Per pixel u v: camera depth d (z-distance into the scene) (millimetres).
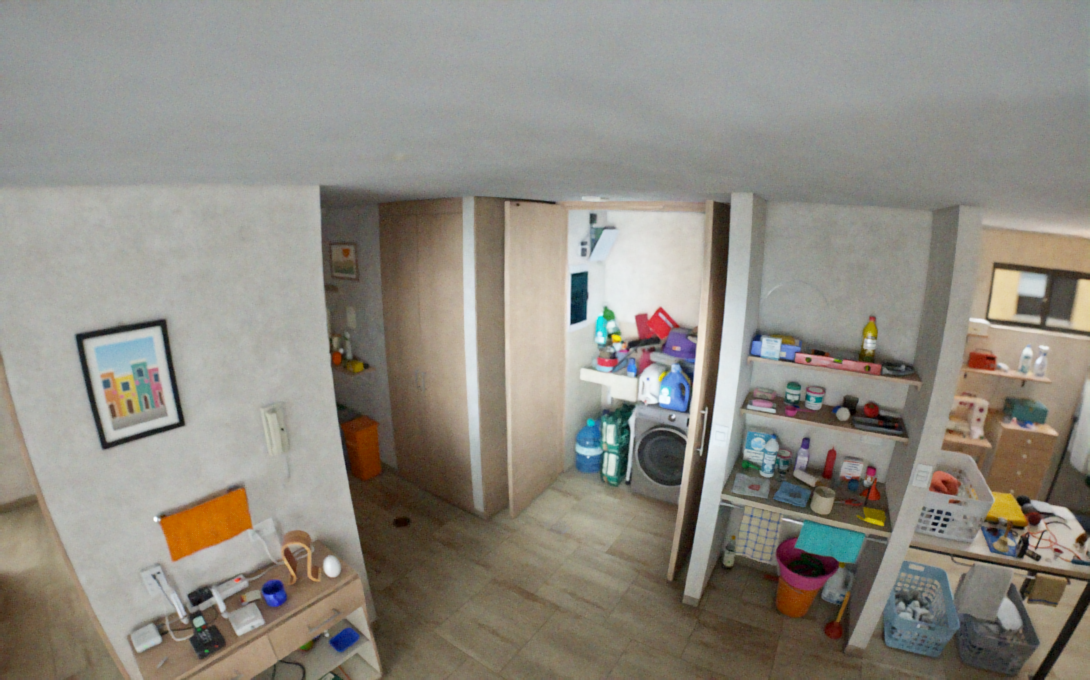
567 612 2418
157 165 876
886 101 461
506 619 2351
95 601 1050
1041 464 2473
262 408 1602
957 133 534
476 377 3077
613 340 4164
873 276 2110
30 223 887
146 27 263
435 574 2691
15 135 441
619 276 4208
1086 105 318
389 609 2352
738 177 1416
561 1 308
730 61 413
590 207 3438
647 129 779
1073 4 180
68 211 974
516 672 1987
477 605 2449
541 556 2923
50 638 1570
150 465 1246
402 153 1050
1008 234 2746
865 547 2260
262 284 1576
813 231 2249
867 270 2123
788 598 2244
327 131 743
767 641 2104
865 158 843
